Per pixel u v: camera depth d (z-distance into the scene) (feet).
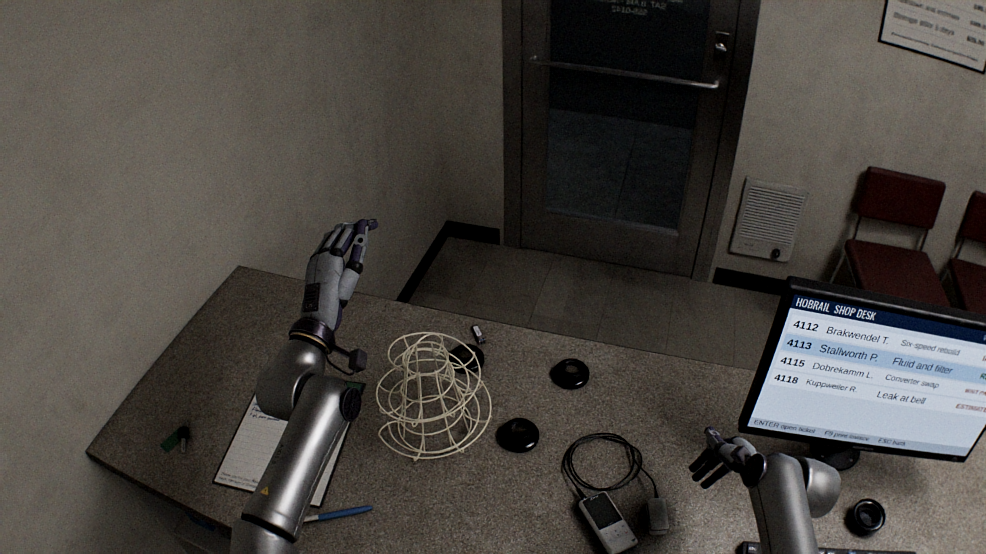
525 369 4.272
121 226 3.790
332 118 6.349
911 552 2.813
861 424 3.006
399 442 3.699
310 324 2.648
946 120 6.662
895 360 2.754
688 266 9.591
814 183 8.012
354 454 3.727
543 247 10.261
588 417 3.931
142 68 3.654
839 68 6.898
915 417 2.867
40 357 3.185
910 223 7.466
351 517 3.369
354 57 6.498
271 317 4.710
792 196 8.137
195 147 4.406
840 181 7.841
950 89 6.390
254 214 5.360
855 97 7.042
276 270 5.877
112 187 3.638
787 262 8.835
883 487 3.281
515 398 4.074
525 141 9.146
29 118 2.824
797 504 2.002
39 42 2.743
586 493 3.484
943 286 8.132
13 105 2.683
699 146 8.306
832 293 2.724
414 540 3.259
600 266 10.012
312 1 5.457
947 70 6.261
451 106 9.152
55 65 2.915
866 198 7.494
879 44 6.480
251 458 3.662
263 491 2.101
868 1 6.206
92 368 3.669
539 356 4.364
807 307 2.791
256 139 5.160
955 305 8.231
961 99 6.394
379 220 7.983
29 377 3.098
